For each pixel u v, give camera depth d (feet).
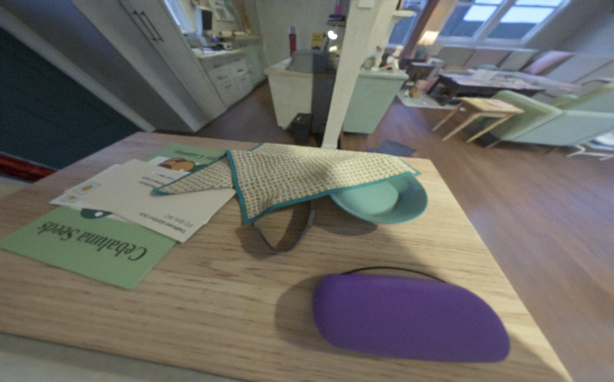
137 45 3.707
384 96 4.217
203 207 0.635
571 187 4.370
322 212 0.660
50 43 3.431
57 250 0.507
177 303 0.430
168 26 4.273
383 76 3.728
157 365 0.398
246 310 0.425
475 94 9.040
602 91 3.525
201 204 0.645
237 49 7.516
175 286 0.458
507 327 0.418
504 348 0.321
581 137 4.624
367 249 0.555
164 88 4.481
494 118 5.419
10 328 0.385
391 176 0.713
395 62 3.855
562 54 9.229
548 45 10.663
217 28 7.865
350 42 2.463
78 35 3.206
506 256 2.926
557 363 0.375
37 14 2.953
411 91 10.185
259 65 9.941
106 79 4.126
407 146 5.616
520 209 3.744
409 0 9.799
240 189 0.701
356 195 0.717
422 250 0.559
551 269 2.788
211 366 0.353
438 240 0.588
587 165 5.175
